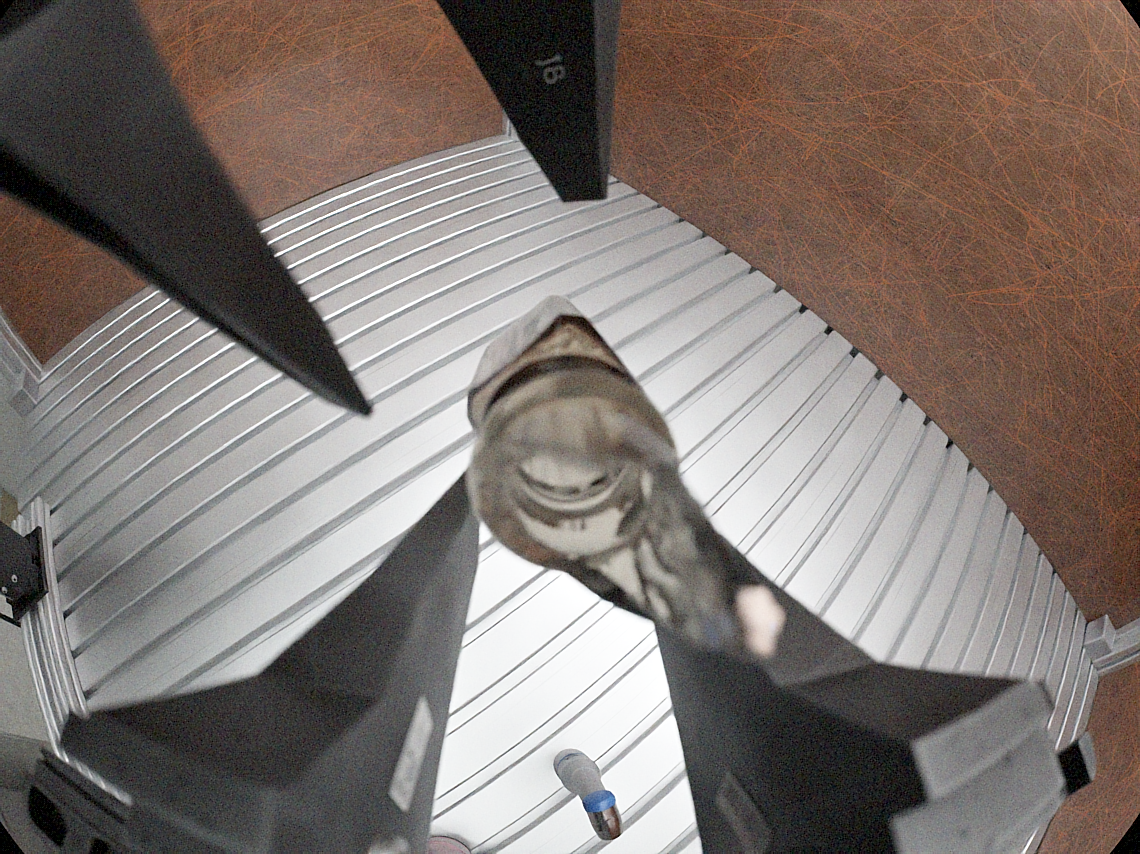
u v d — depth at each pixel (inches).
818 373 16.59
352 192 21.21
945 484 14.22
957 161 10.15
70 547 9.19
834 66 11.59
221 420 12.88
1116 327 7.27
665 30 15.62
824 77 12.19
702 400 15.18
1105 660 8.41
